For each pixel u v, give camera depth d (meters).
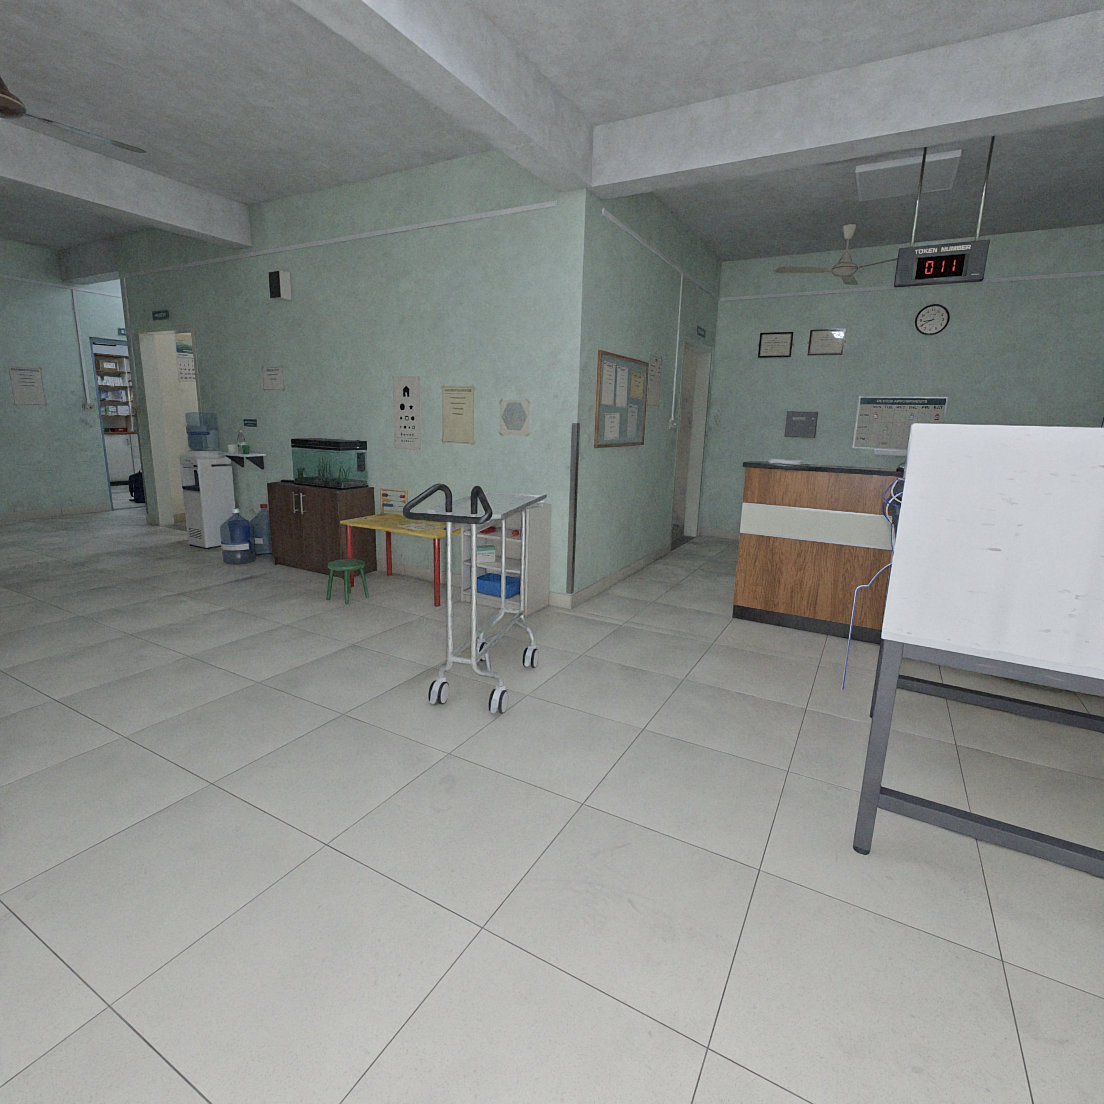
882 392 5.902
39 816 1.931
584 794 2.125
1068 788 2.245
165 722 2.528
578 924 1.578
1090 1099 1.199
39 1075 1.187
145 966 1.425
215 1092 1.167
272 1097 1.161
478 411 4.293
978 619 1.584
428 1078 1.202
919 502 1.611
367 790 2.112
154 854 1.782
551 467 4.075
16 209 5.367
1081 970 1.486
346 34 2.217
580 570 4.257
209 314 5.611
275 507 4.990
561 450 4.015
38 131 3.813
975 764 2.388
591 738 2.499
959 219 4.925
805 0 2.438
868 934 1.573
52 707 2.626
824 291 5.988
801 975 1.450
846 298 5.917
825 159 3.143
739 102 3.141
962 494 1.561
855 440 6.076
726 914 1.624
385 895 1.655
